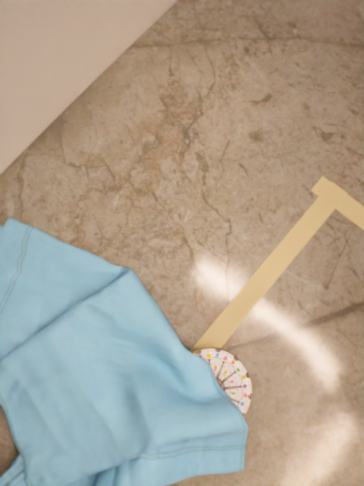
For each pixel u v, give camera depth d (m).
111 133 0.370
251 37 0.392
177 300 0.335
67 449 0.288
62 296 0.330
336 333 0.327
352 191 0.354
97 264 0.331
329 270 0.339
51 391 0.296
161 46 0.391
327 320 0.330
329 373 0.320
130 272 0.321
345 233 0.346
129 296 0.304
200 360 0.293
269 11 0.399
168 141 0.368
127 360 0.303
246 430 0.286
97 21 0.331
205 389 0.292
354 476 0.303
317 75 0.381
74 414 0.291
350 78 0.380
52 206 0.355
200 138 0.368
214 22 0.396
